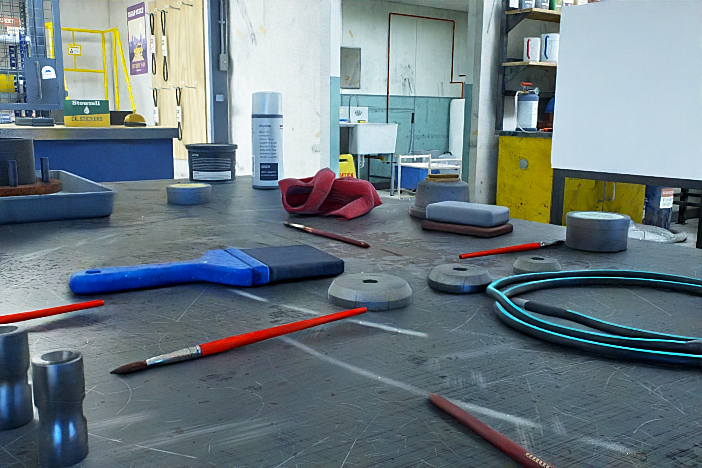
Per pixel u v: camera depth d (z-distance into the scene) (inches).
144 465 12.30
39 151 94.15
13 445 13.00
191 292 23.88
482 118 186.35
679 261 29.98
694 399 15.48
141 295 23.43
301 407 14.75
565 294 24.25
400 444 13.17
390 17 337.59
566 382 16.32
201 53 197.32
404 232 36.29
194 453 12.74
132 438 13.30
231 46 183.80
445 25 363.15
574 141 145.82
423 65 357.97
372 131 311.78
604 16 137.61
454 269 25.40
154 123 231.44
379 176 333.06
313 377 16.41
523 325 19.70
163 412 14.44
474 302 23.07
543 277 25.94
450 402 14.55
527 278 25.68
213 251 27.33
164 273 24.49
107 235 34.37
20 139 39.41
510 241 34.12
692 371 17.16
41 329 19.74
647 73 131.82
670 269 28.41
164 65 216.47
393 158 323.45
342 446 13.06
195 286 24.70
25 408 13.77
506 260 29.71
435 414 14.49
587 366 17.38
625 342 18.46
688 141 127.02
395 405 14.91
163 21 216.63
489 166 191.06
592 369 17.18
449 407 14.40
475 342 19.06
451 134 367.69
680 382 16.45
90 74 257.19
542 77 199.16
